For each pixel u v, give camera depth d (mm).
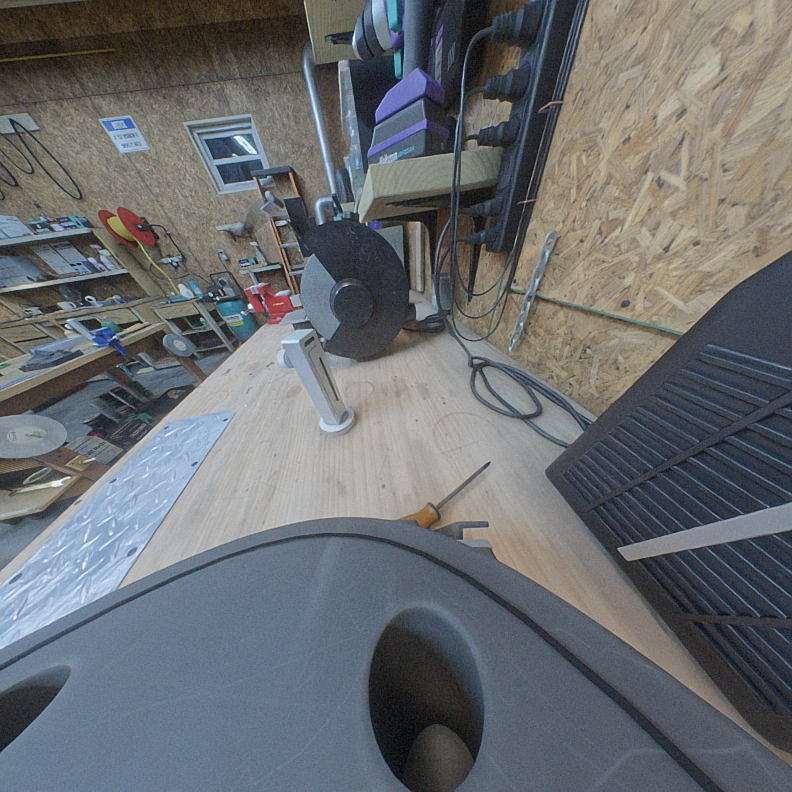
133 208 2161
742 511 89
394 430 301
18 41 1520
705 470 97
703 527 101
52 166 1904
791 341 74
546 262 290
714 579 101
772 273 75
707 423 95
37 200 2019
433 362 443
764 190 132
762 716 96
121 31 1559
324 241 309
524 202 286
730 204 144
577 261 250
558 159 248
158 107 1797
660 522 119
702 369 94
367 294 350
